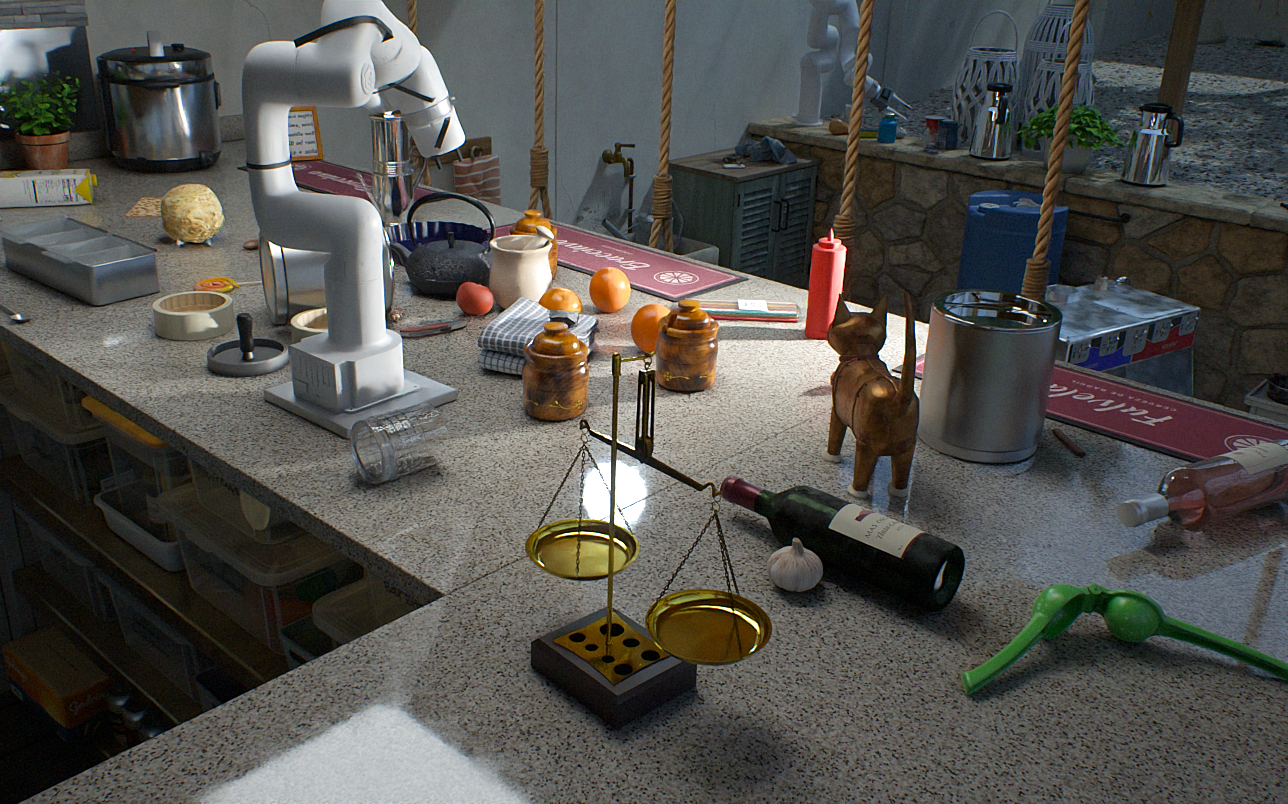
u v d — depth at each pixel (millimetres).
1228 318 4133
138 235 2483
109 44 3126
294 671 1116
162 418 1636
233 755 1005
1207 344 4198
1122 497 1509
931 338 1596
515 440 1607
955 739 1056
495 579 1278
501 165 4264
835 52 5184
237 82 3423
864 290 5103
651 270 2355
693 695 1103
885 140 4902
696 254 4619
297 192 1617
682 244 4811
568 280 2290
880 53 5915
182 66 2943
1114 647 1198
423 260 2145
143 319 2005
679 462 1561
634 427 1660
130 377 1768
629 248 2499
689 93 4919
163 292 2141
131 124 2958
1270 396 3893
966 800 984
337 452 1555
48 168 2930
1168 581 1321
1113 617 1186
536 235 2095
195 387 1741
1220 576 1335
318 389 1642
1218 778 1020
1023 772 1019
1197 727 1083
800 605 1251
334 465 1519
